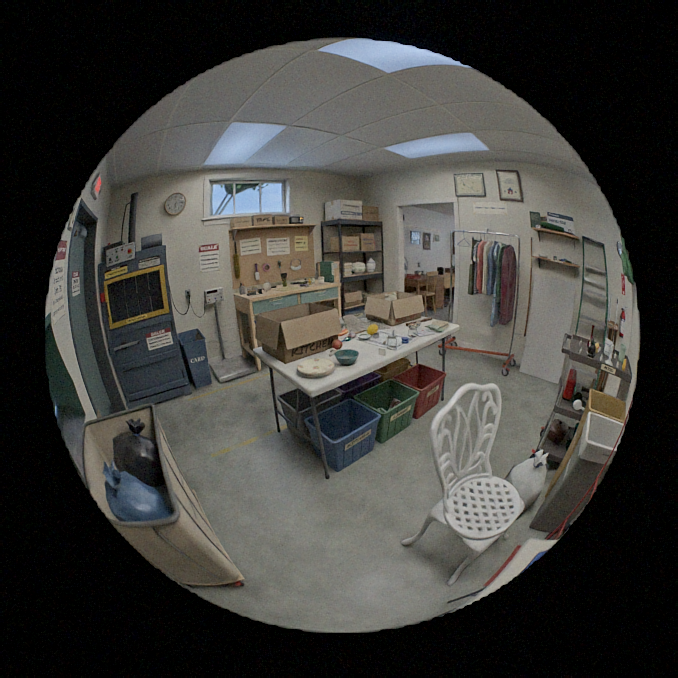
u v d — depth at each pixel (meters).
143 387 2.218
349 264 3.983
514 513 0.710
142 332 2.134
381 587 0.768
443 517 0.835
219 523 1.138
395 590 0.732
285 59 0.673
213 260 3.055
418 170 3.312
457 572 0.687
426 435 1.945
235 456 1.757
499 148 1.891
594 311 1.871
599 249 1.569
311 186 3.661
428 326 2.062
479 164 2.555
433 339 1.912
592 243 1.648
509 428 1.841
